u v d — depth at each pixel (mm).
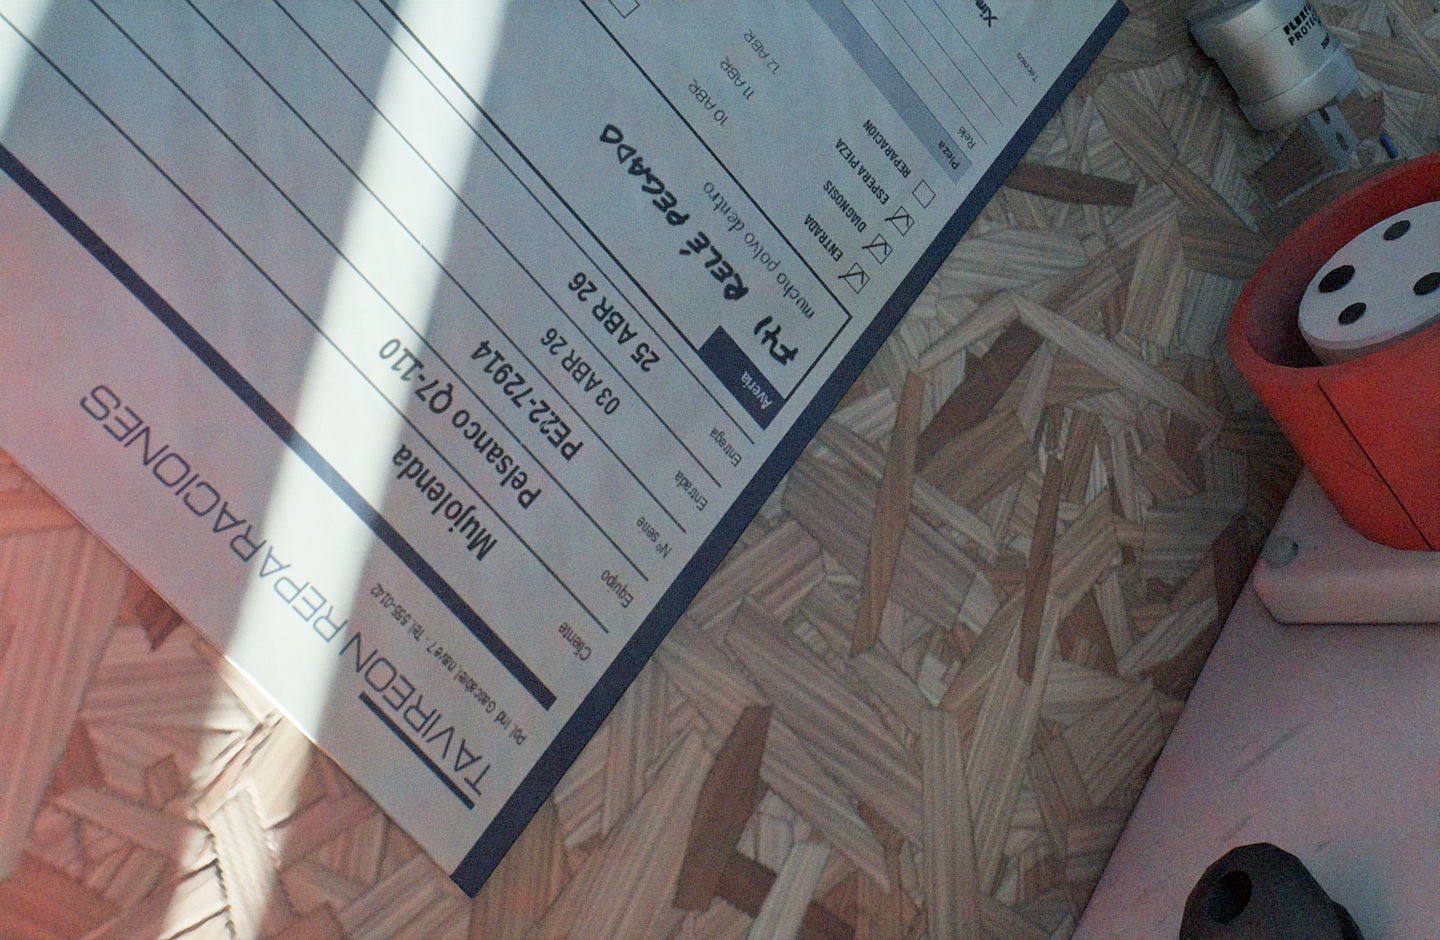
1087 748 275
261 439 203
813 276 266
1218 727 279
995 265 297
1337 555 280
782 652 242
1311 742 262
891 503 264
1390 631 273
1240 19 340
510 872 208
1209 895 222
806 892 234
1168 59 352
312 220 215
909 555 263
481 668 212
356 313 215
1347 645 277
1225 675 290
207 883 187
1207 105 356
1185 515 309
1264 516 325
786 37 279
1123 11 344
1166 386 317
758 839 231
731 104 266
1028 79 317
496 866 207
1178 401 318
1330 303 287
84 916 180
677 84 261
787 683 241
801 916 232
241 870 190
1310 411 265
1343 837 241
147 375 197
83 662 186
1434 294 267
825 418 259
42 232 195
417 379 218
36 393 190
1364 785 247
